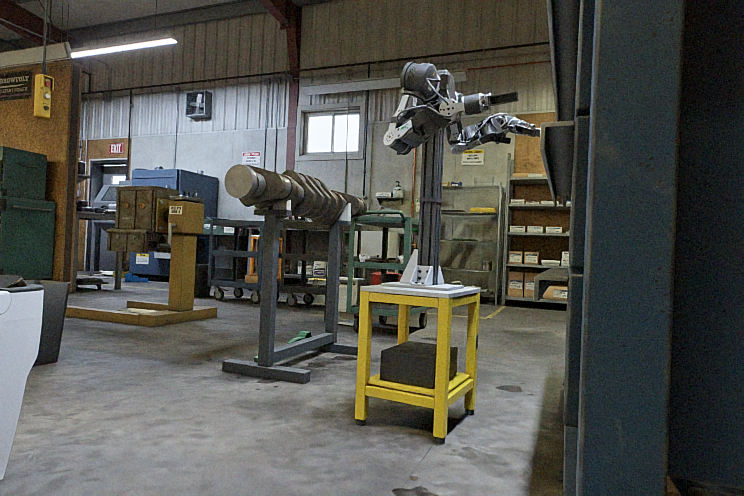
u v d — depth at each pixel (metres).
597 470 0.318
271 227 2.252
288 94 7.677
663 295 0.307
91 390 1.951
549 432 1.698
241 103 8.003
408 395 1.601
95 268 9.329
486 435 1.642
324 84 7.149
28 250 5.031
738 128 0.341
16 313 1.161
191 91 8.366
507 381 2.366
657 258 0.308
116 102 9.027
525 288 5.977
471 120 6.590
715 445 0.341
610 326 0.317
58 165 5.296
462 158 6.617
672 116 0.307
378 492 1.222
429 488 1.257
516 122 1.944
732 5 0.344
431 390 1.609
